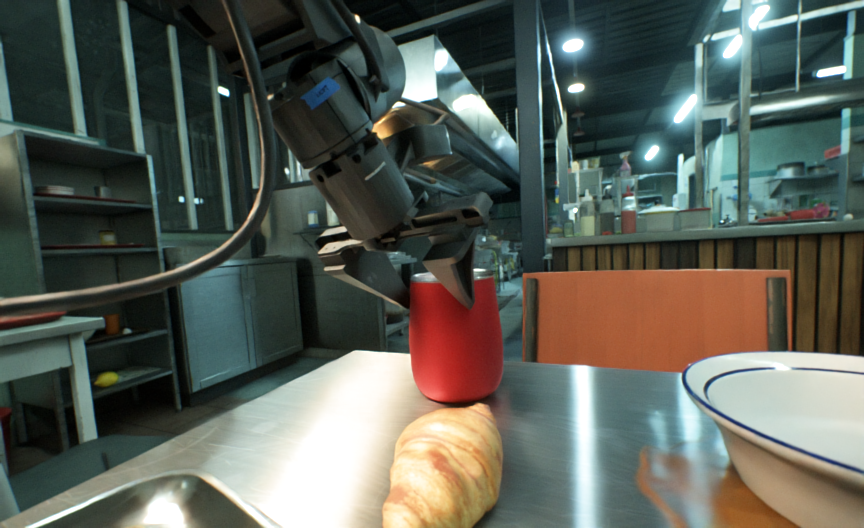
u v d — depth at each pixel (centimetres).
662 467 22.3
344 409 33.2
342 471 23.8
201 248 228.9
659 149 1097.3
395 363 45.6
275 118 22.3
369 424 30.0
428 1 399.0
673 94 683.1
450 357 31.2
